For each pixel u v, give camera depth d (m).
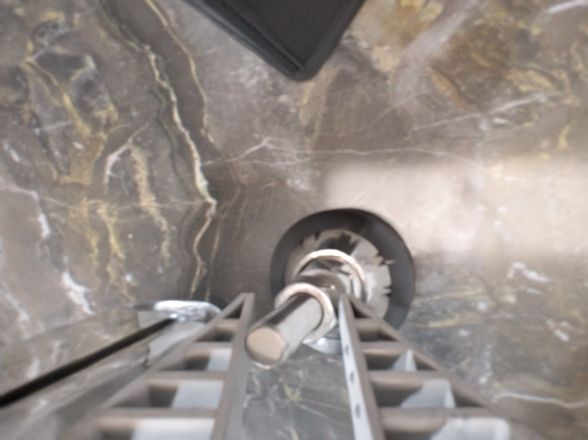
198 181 0.211
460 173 0.172
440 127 0.174
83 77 0.229
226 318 0.118
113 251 0.230
